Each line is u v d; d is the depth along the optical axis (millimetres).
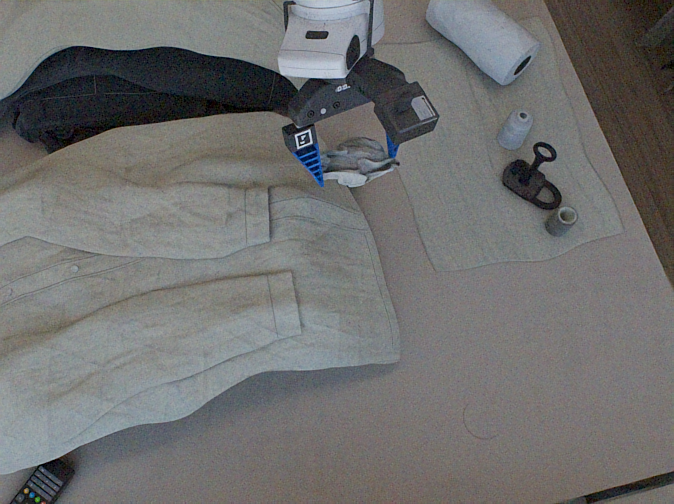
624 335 958
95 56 956
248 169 875
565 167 1056
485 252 1000
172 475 878
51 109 987
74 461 883
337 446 895
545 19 1165
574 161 1060
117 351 779
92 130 1021
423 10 1168
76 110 991
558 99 1103
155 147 924
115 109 999
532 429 907
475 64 1127
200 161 879
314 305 794
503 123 1085
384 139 1071
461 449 896
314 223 849
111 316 783
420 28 1154
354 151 696
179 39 943
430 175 1047
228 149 911
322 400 917
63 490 863
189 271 834
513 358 943
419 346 947
